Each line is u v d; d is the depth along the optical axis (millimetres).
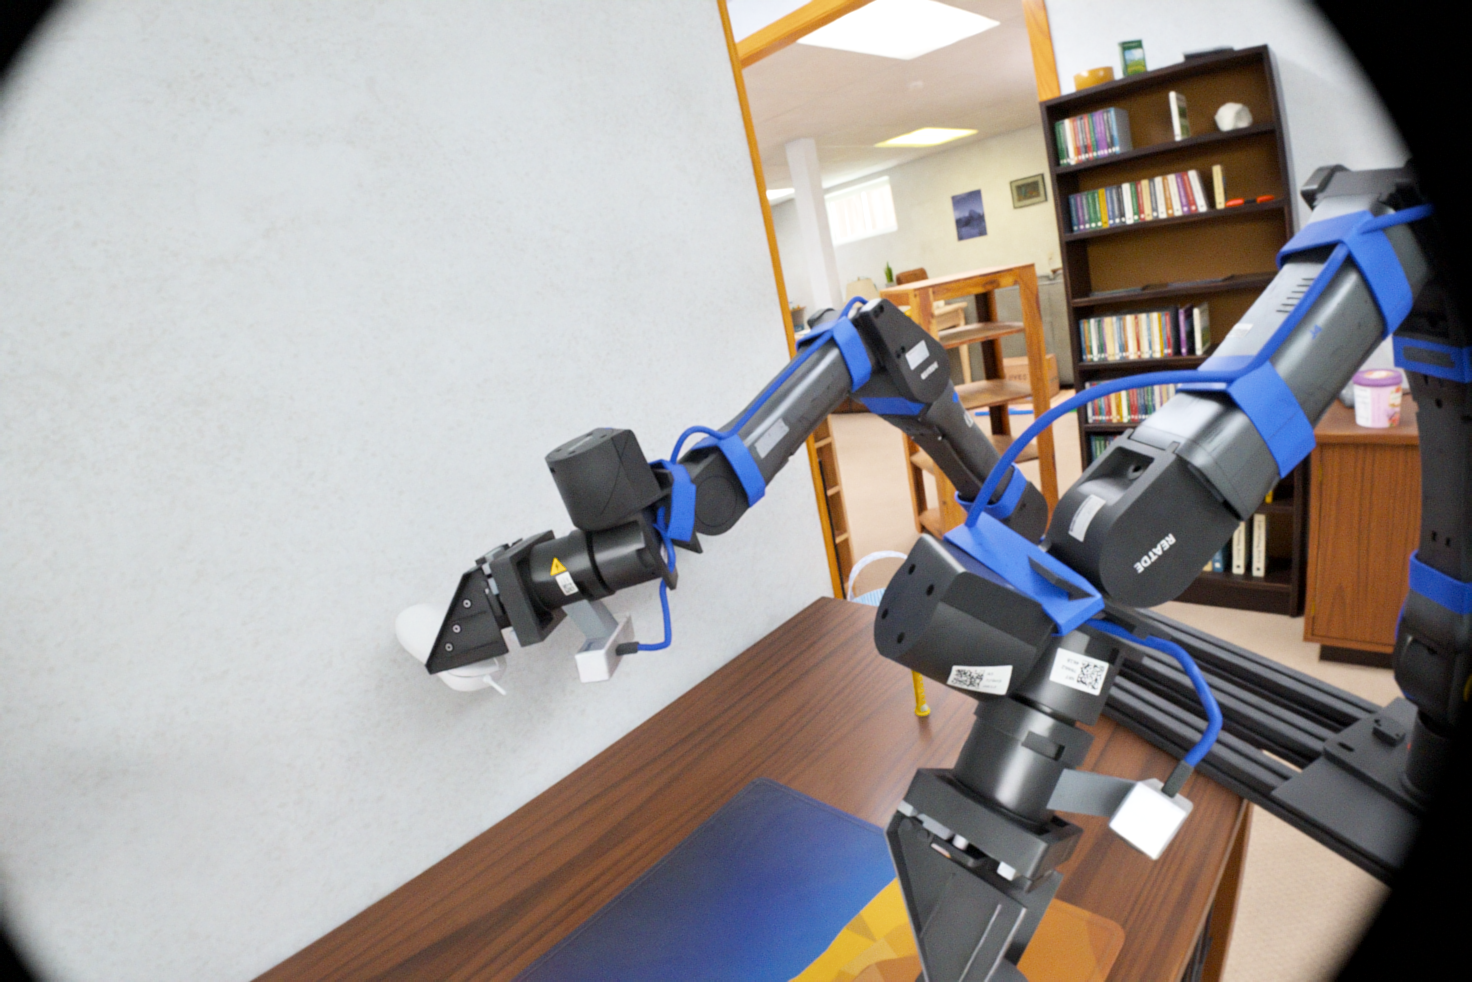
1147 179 1855
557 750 795
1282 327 290
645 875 606
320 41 582
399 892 649
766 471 585
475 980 532
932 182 8329
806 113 4862
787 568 1048
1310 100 1496
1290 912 1012
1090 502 343
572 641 801
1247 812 653
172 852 539
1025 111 6380
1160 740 593
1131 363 1905
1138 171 1865
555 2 736
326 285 607
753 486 580
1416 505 1302
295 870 609
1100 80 1716
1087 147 1810
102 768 505
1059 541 364
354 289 623
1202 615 1931
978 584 321
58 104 452
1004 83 5024
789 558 1050
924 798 341
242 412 568
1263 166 1631
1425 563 364
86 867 493
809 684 847
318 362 607
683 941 528
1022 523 782
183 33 507
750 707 829
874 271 9345
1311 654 1622
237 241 555
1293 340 295
